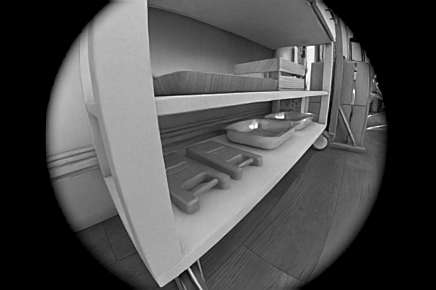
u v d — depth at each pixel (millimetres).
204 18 557
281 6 457
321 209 489
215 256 363
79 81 383
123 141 119
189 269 212
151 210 148
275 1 428
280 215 485
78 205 405
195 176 356
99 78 98
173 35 564
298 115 1039
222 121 839
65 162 376
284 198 566
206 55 699
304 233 407
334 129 994
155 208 151
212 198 318
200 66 687
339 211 466
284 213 492
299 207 512
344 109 963
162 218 159
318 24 567
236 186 356
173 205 300
